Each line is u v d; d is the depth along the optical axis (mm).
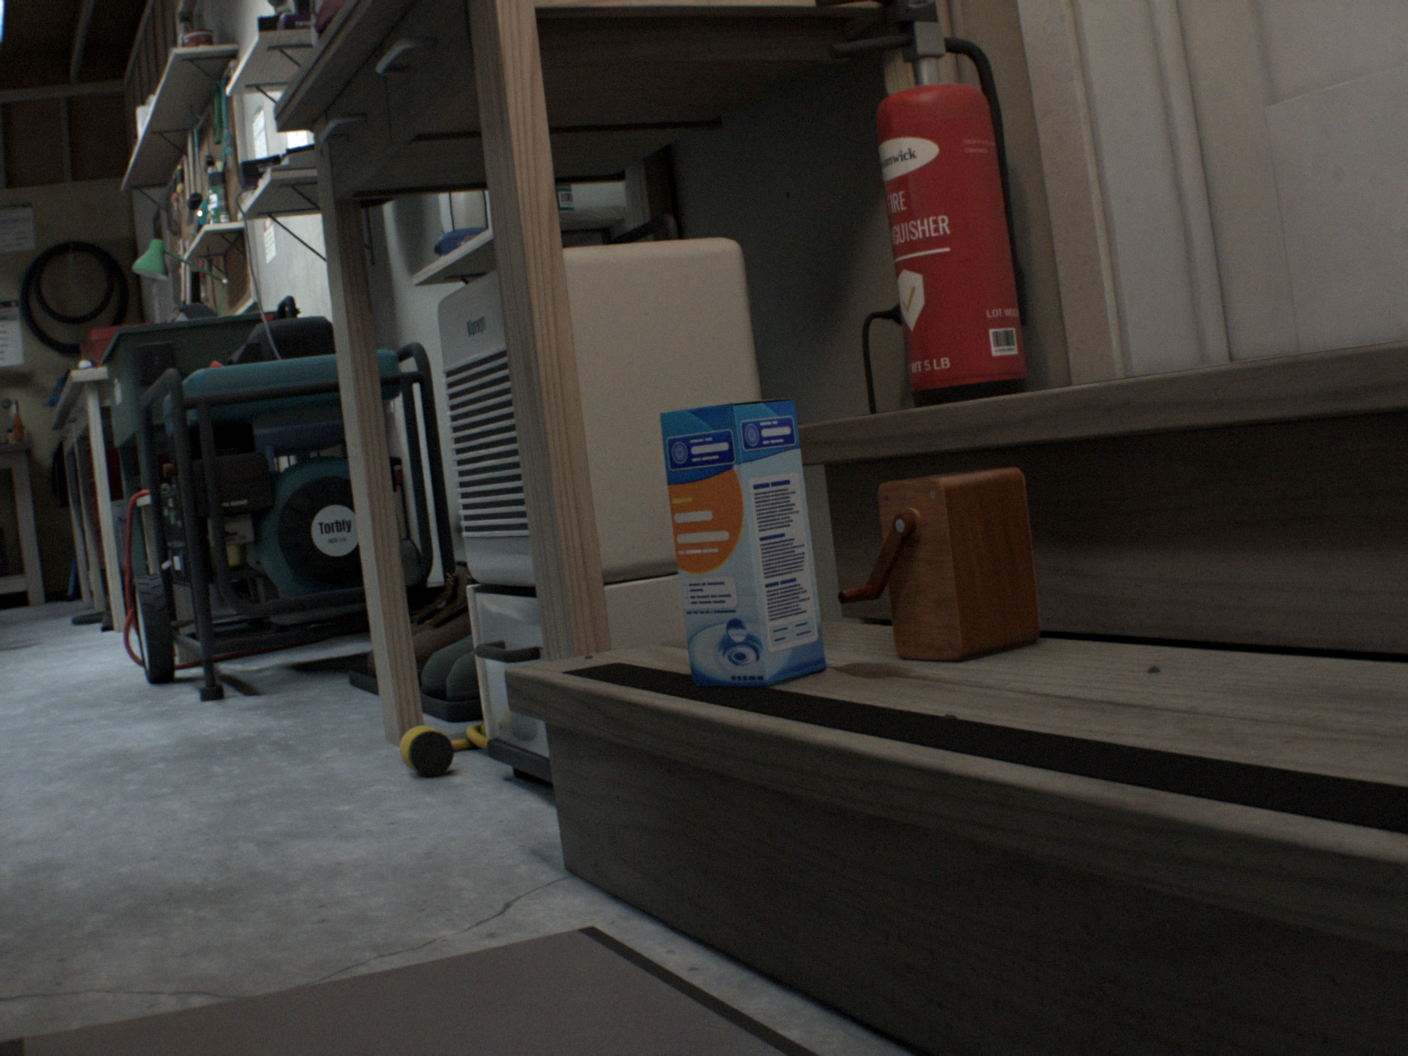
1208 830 612
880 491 1170
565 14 1584
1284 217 1468
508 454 1718
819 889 984
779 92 2090
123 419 4635
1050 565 1234
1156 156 1548
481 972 1111
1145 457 1114
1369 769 642
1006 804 742
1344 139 1380
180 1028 1037
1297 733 734
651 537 1660
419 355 3220
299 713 2751
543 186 1522
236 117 5662
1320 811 587
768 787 977
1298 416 939
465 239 2902
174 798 2025
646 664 1342
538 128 1520
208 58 5679
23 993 1185
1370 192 1362
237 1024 1038
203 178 6563
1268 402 960
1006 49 1636
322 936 1292
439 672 2633
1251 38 1466
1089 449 1172
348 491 3162
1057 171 1573
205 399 3040
